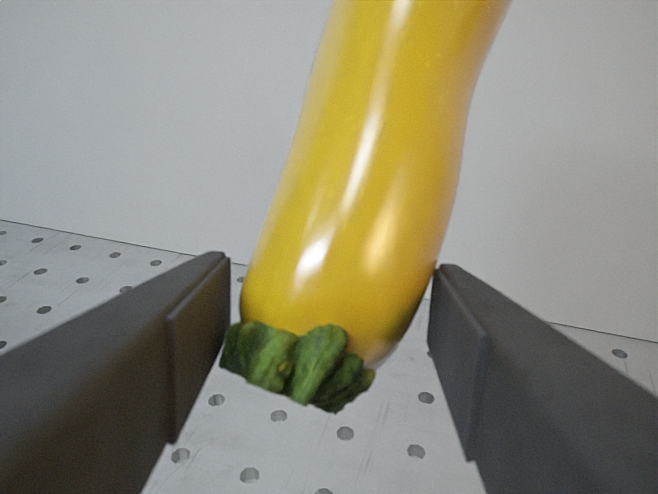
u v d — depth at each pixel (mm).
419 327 476
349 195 90
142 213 566
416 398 402
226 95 472
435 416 388
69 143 549
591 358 62
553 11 369
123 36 473
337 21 108
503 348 66
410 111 96
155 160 528
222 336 103
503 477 62
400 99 96
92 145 542
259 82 457
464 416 77
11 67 525
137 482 63
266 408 391
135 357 61
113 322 65
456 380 83
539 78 392
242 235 542
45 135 553
